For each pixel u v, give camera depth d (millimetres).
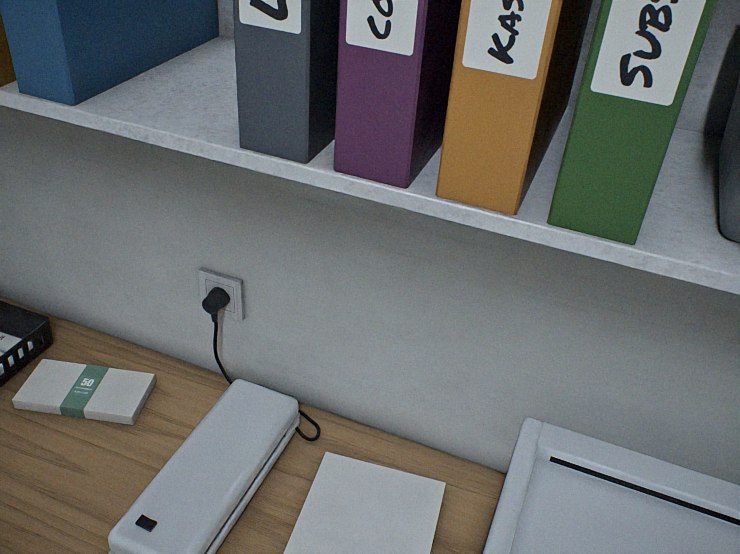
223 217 1152
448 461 1227
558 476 984
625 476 961
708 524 935
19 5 702
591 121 549
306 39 604
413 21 561
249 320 1259
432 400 1193
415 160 646
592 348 1016
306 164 672
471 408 1168
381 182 651
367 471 1181
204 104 772
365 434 1265
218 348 1333
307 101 637
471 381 1137
